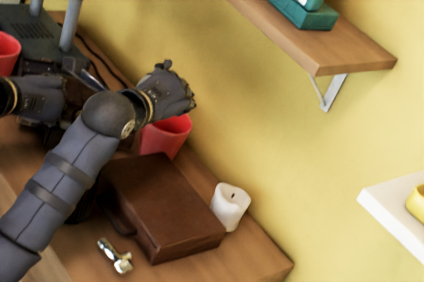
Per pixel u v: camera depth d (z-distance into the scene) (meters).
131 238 1.172
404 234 0.785
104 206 1.167
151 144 1.328
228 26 1.322
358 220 1.162
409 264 1.099
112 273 1.092
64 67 0.950
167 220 1.168
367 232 1.151
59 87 1.058
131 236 1.176
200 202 1.242
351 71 0.980
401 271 1.113
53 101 1.052
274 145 1.282
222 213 1.249
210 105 1.402
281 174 1.281
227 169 1.396
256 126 1.310
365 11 1.081
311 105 1.197
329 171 1.192
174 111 1.027
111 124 0.887
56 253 1.082
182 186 1.260
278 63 1.240
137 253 1.148
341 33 1.046
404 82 1.049
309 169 1.226
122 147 1.320
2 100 0.970
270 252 1.281
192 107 1.085
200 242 1.176
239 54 1.312
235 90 1.338
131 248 1.153
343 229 1.190
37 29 1.486
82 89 1.298
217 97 1.381
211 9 1.351
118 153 1.350
